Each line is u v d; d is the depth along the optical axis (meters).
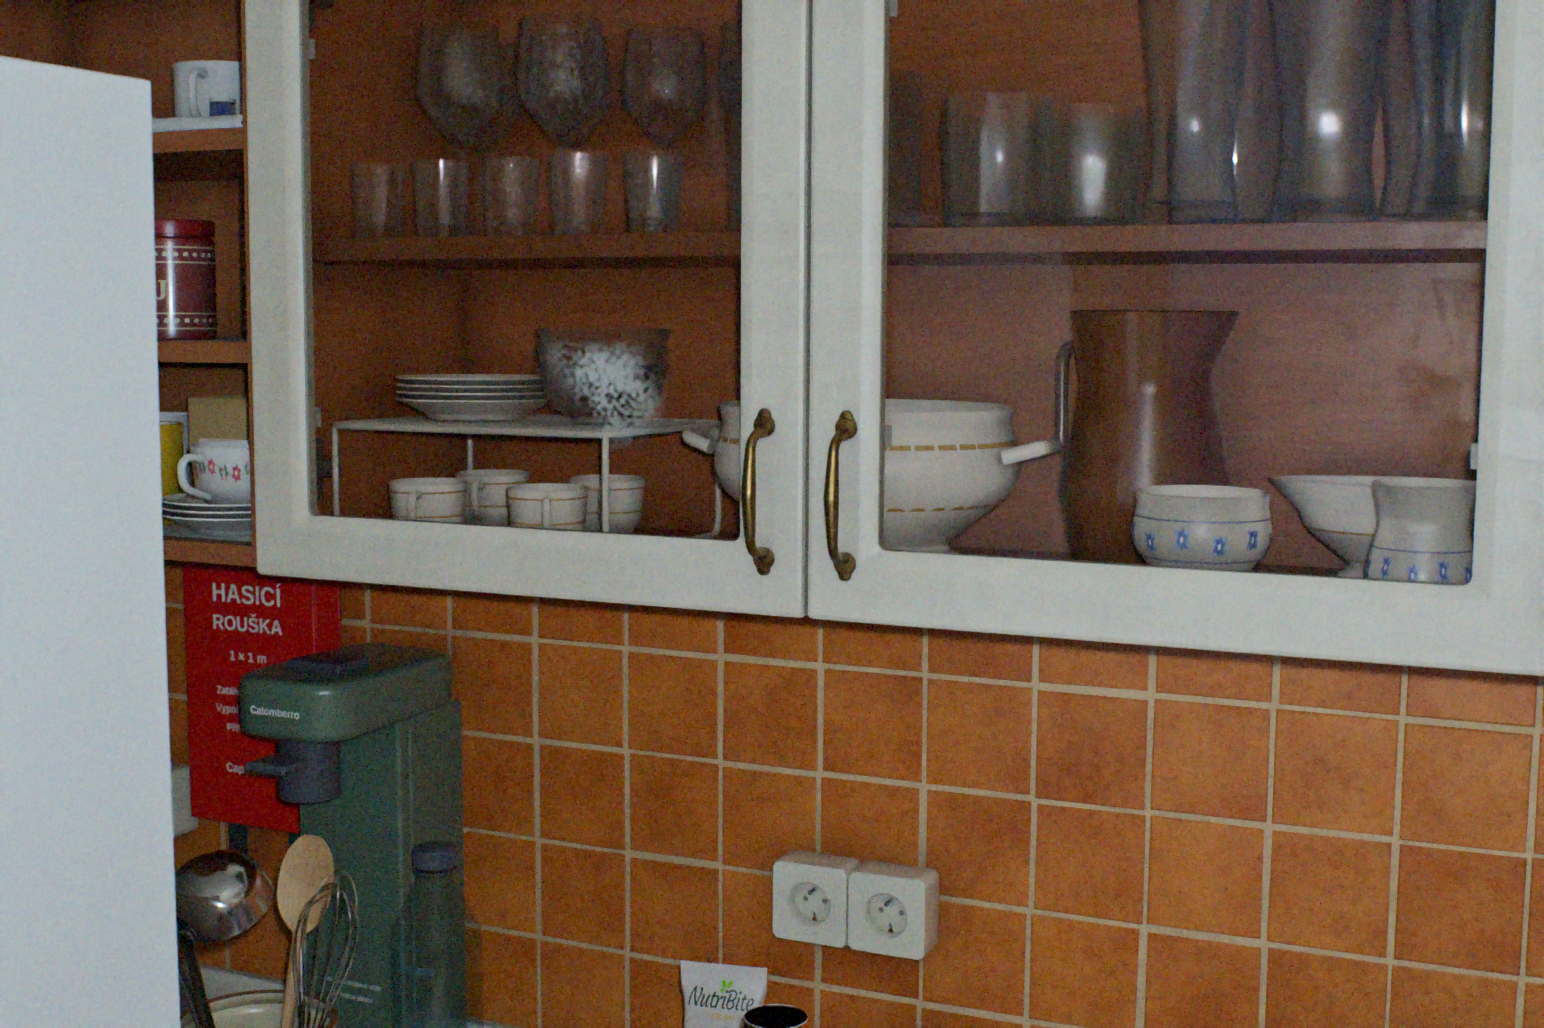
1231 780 1.460
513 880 1.765
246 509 1.542
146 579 0.856
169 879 0.880
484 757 1.765
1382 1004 1.426
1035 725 1.526
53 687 0.806
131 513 0.845
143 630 0.856
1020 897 1.546
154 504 0.859
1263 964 1.464
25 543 0.787
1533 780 1.363
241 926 1.359
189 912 1.348
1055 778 1.522
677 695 1.668
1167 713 1.477
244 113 1.463
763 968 1.519
